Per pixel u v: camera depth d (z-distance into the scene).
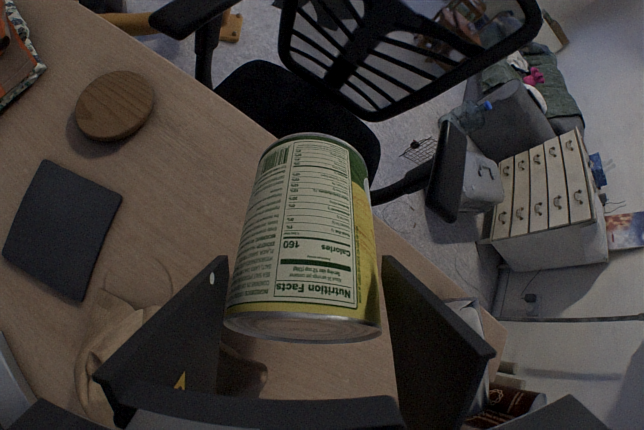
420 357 0.066
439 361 0.055
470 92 1.862
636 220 0.760
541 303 1.170
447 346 0.053
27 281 0.135
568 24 1.945
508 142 1.600
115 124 0.184
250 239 0.112
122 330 0.132
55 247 0.150
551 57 1.734
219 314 0.094
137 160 0.200
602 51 1.323
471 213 1.565
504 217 1.345
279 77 0.621
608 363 0.614
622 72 1.066
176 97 0.226
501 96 1.377
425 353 0.064
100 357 0.105
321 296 0.089
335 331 0.118
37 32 0.161
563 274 1.127
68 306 0.149
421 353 0.066
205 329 0.078
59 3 0.175
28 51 0.139
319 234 0.104
